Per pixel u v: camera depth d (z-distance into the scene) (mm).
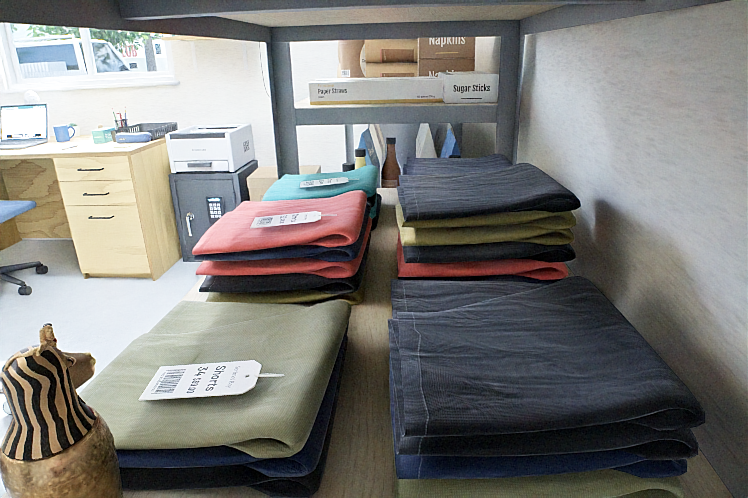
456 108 1144
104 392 400
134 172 2551
